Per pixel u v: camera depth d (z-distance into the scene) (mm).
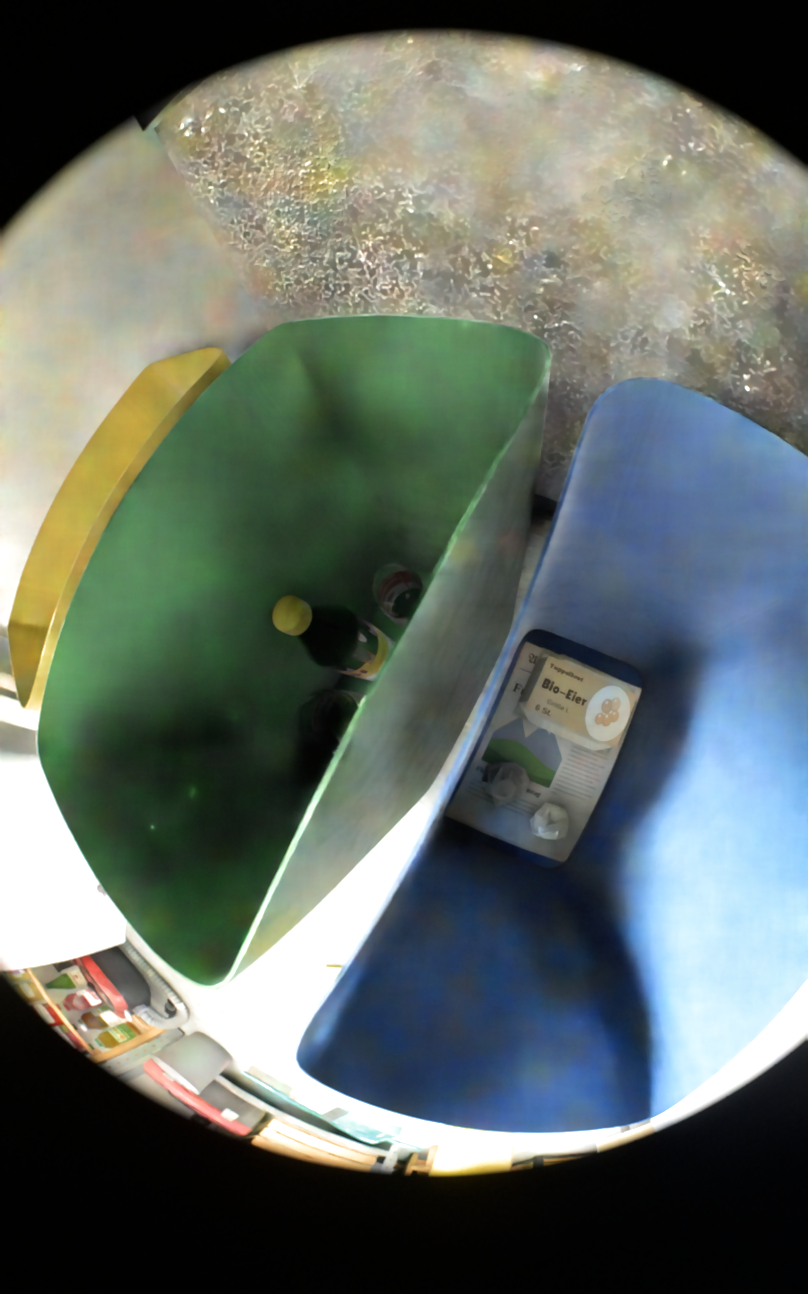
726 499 134
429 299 274
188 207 136
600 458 149
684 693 320
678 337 189
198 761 254
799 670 147
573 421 355
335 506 362
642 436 134
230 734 321
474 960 166
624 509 190
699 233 90
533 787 432
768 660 188
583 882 308
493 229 172
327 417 266
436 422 217
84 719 152
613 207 109
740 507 132
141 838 124
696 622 259
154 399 278
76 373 170
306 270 265
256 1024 293
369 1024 82
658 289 159
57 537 226
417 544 477
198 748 268
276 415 233
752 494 120
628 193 91
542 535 570
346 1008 88
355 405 238
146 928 68
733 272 101
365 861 445
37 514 197
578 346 258
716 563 180
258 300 325
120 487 163
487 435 206
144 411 275
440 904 239
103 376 206
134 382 241
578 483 157
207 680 279
